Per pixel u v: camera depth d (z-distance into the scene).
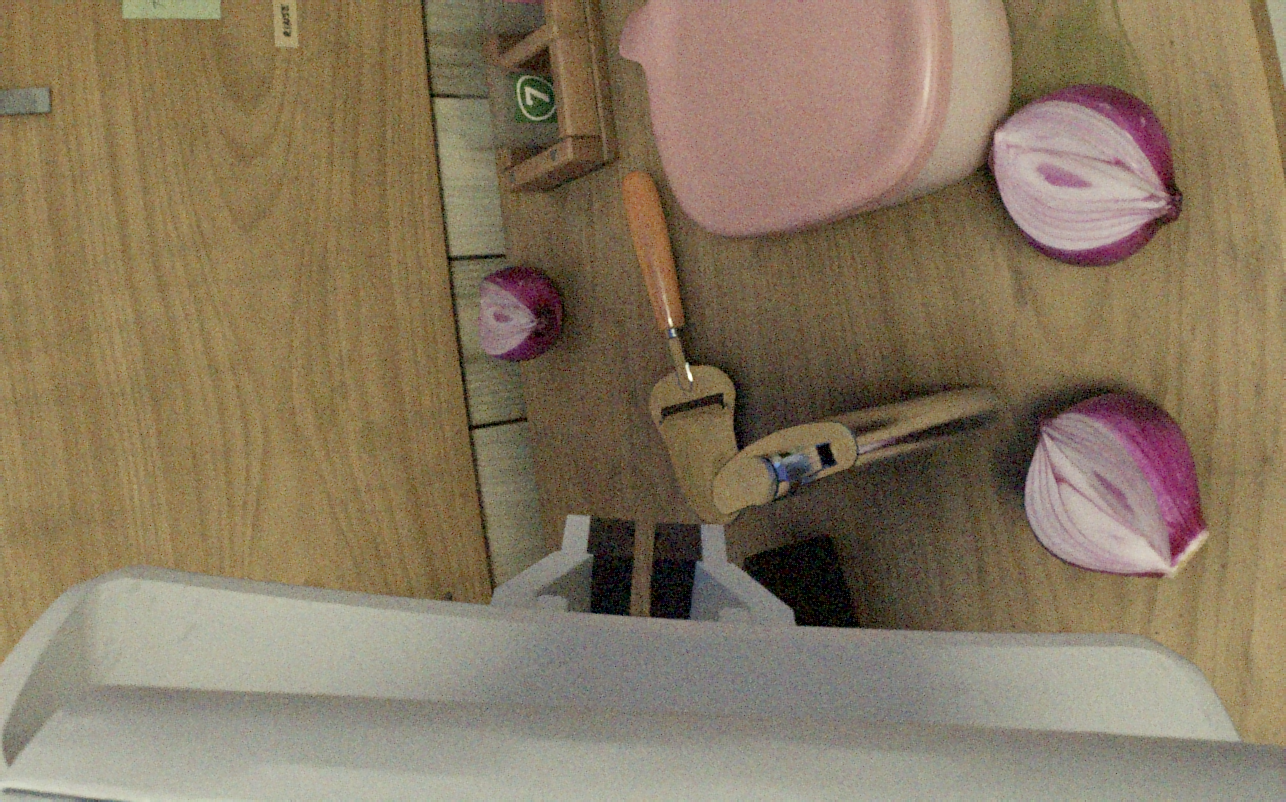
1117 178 0.337
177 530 0.638
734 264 0.577
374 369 0.734
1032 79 0.402
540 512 0.804
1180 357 0.364
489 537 0.802
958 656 0.153
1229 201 0.338
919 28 0.350
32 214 0.587
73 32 0.604
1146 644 0.157
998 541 0.448
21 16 0.580
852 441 0.376
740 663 0.149
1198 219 0.350
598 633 0.153
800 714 0.139
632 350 0.672
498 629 0.152
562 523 0.777
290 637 0.144
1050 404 0.417
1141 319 0.376
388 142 0.749
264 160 0.689
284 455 0.688
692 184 0.473
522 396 0.829
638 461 0.681
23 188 0.583
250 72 0.684
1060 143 0.349
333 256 0.719
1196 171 0.347
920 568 0.489
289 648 0.142
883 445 0.384
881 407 0.410
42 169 0.592
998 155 0.371
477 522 0.777
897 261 0.479
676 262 0.621
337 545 0.708
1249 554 0.346
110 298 0.619
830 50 0.393
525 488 0.825
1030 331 0.422
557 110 0.643
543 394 0.777
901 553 0.498
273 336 0.688
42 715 0.115
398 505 0.739
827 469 0.389
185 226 0.652
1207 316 0.352
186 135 0.654
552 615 0.158
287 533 0.686
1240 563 0.349
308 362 0.703
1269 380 0.333
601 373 0.706
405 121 0.758
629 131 0.645
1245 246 0.335
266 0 0.691
